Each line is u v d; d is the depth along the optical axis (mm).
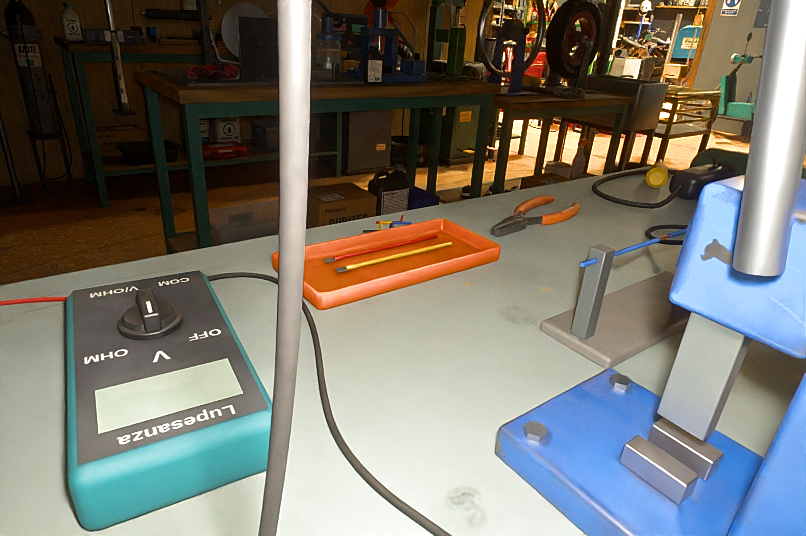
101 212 3015
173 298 332
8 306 379
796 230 166
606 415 280
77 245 2589
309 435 281
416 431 288
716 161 732
